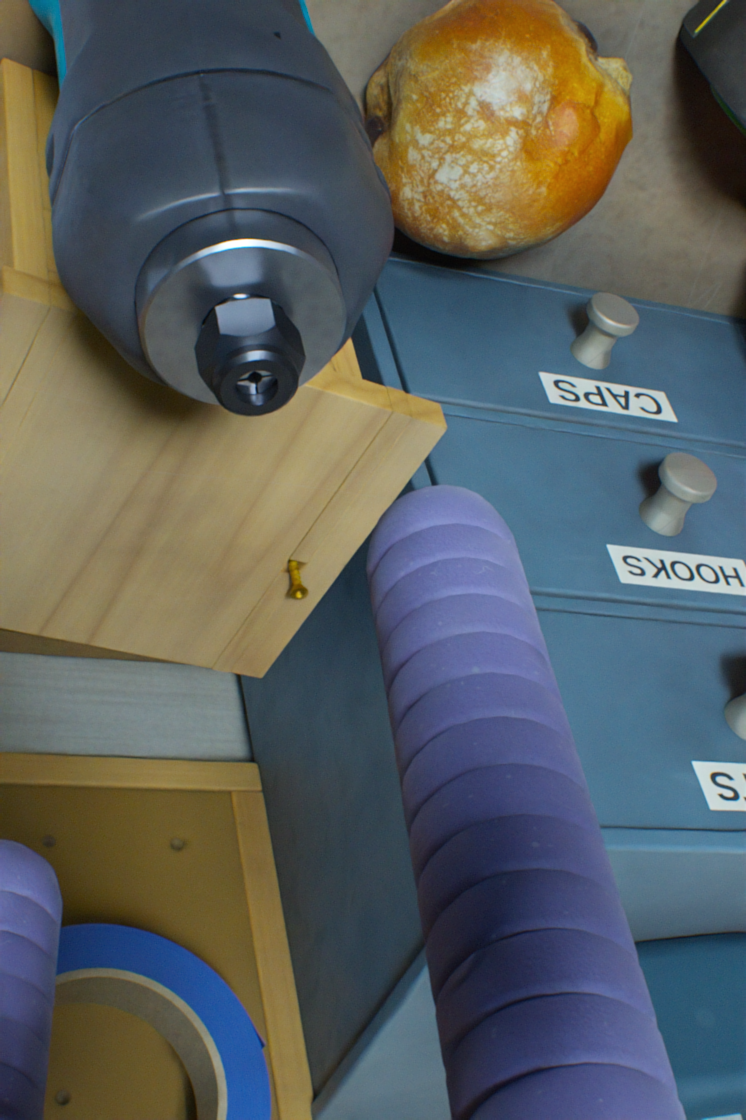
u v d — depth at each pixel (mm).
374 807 529
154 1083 538
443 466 535
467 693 136
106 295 307
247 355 289
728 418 627
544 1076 104
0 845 188
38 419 441
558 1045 105
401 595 151
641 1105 103
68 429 446
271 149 300
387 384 558
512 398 580
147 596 508
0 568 484
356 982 529
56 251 319
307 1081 557
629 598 523
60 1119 517
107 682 684
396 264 616
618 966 113
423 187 544
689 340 660
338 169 304
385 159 553
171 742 674
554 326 627
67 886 579
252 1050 497
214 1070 489
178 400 446
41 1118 166
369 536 557
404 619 148
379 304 595
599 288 663
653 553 544
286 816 612
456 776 129
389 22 547
